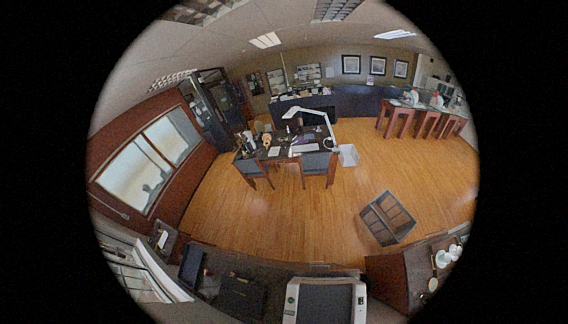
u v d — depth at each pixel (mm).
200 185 2710
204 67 1738
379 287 547
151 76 717
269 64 3351
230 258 642
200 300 425
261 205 1908
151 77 736
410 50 1426
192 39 596
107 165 654
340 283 344
